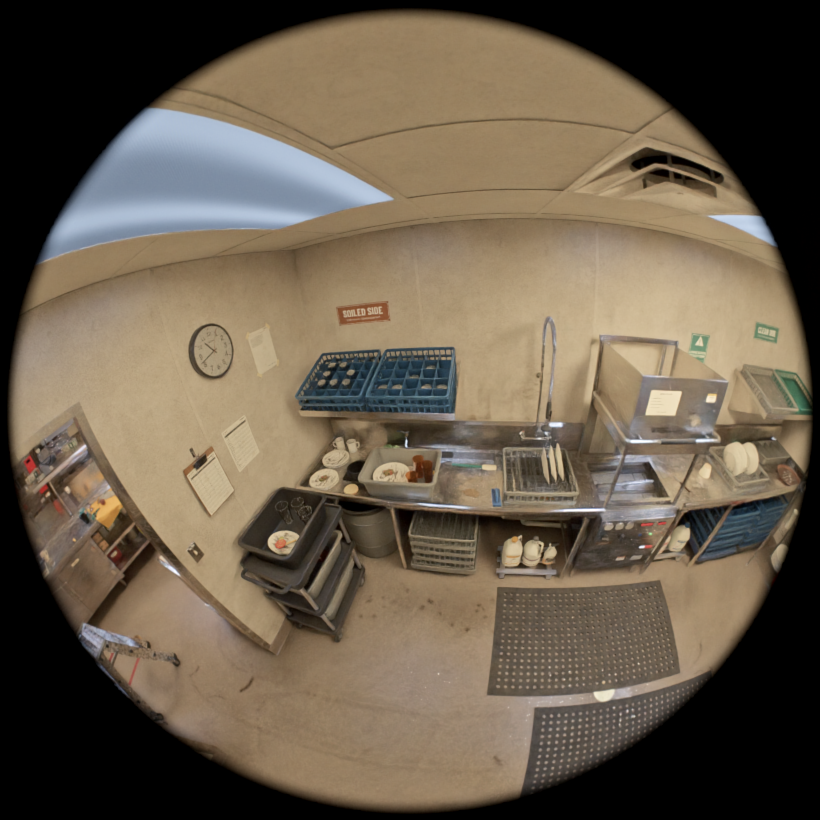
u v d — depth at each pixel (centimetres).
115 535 200.0
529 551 202.8
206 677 134.3
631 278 150.0
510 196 95.6
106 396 78.7
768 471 130.1
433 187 82.2
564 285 166.5
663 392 114.7
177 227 58.5
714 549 157.2
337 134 36.8
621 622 151.0
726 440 169.8
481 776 78.9
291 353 206.8
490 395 217.8
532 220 151.9
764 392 123.0
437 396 165.4
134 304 87.2
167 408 110.0
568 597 184.1
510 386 210.4
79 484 189.2
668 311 150.6
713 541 150.5
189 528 117.9
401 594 213.1
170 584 210.0
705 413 111.1
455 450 239.8
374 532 227.1
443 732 112.0
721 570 146.2
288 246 170.5
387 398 173.0
